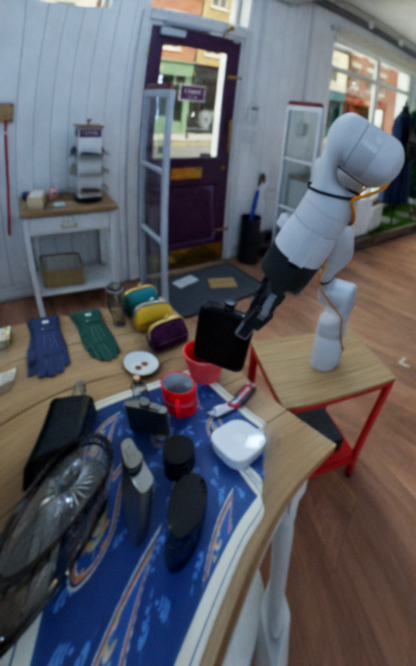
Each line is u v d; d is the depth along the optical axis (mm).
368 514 936
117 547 391
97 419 528
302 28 3285
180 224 2789
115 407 567
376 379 912
